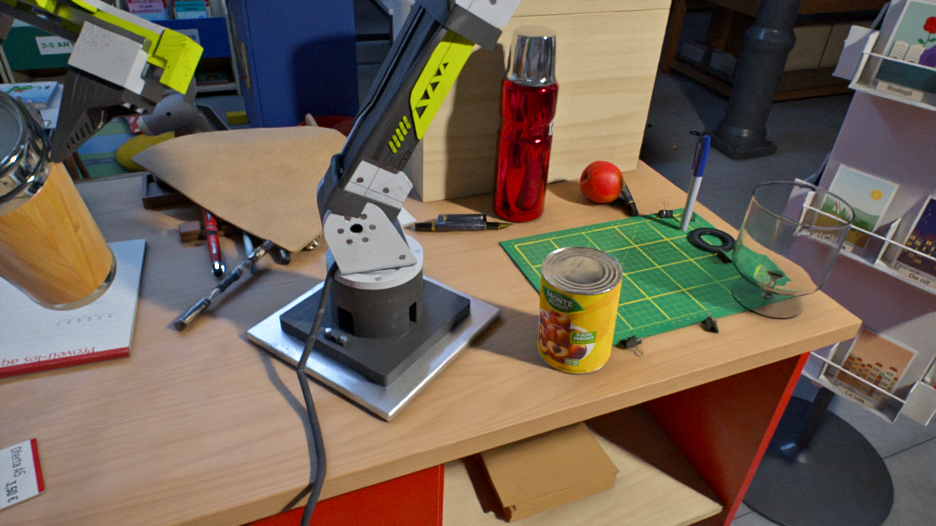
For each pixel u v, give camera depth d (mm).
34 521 474
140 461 522
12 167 367
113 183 902
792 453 1673
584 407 603
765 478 1629
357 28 5015
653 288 752
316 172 877
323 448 534
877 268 1190
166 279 725
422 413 580
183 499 496
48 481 503
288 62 2523
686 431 1045
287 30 2457
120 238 789
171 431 549
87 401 572
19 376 592
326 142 900
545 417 587
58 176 410
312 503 498
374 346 613
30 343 618
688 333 692
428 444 551
